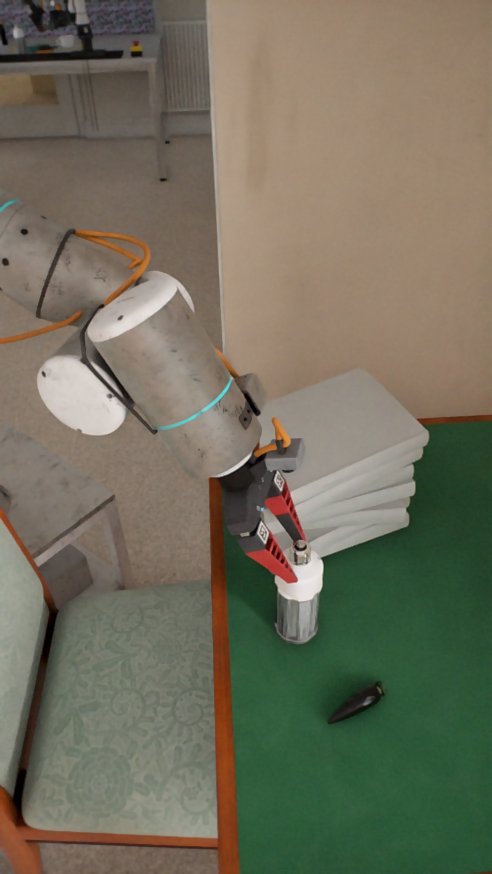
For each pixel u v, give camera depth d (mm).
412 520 1015
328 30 1044
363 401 929
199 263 3336
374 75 1091
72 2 3737
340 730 762
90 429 680
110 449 2222
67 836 947
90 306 731
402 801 701
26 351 2715
